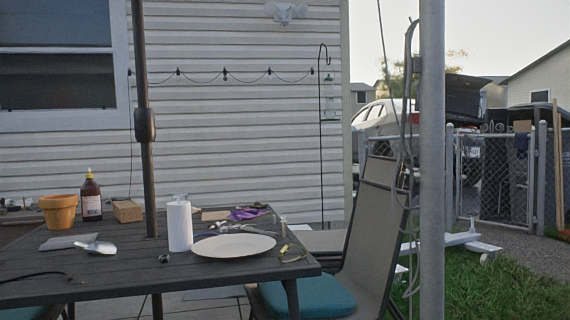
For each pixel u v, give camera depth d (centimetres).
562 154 400.1
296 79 360.9
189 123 345.6
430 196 79.5
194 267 112.9
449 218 367.4
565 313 215.0
